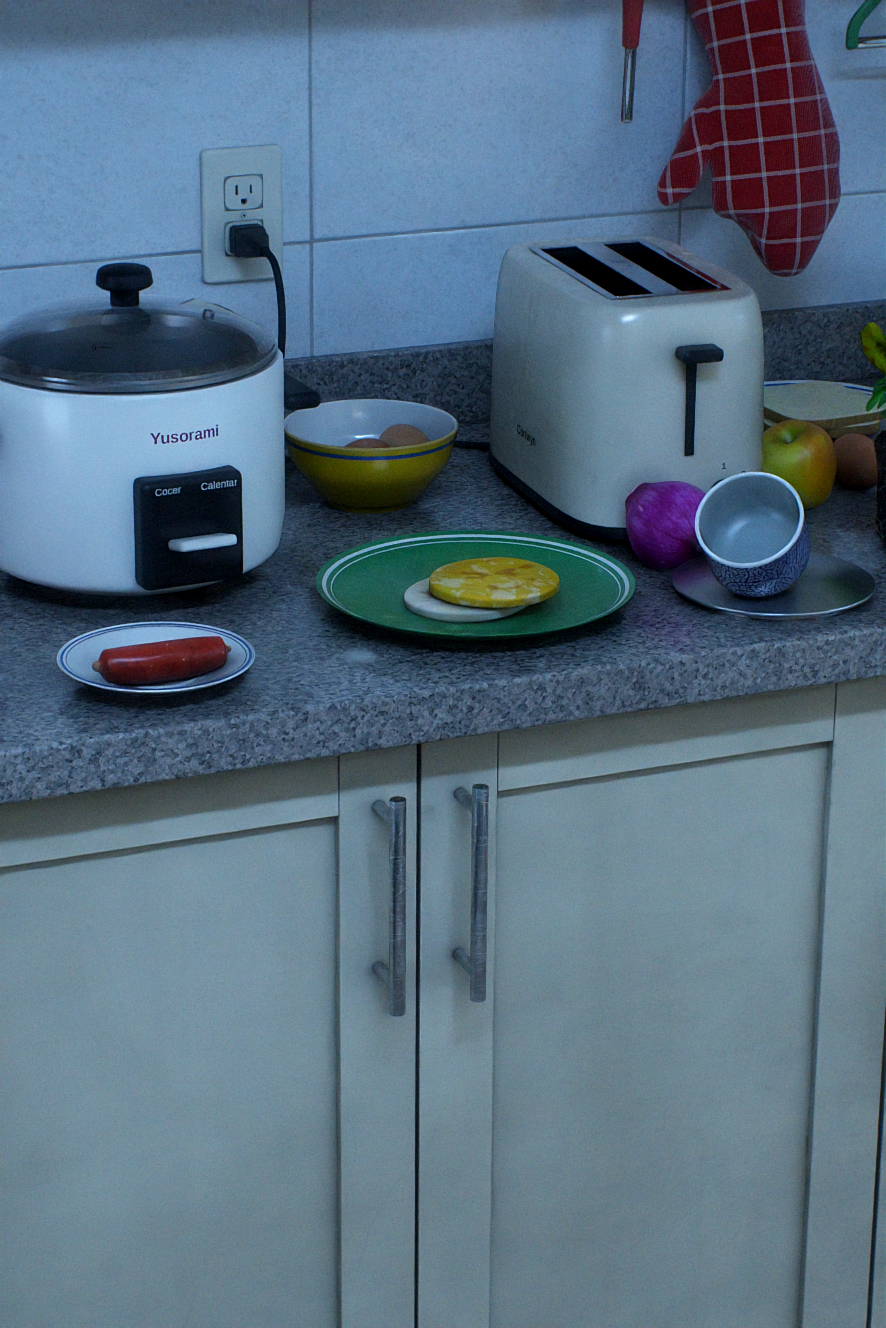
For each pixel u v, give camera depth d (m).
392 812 2.326
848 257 3.044
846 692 2.490
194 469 2.407
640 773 2.453
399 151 2.839
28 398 2.391
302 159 2.807
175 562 2.410
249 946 2.374
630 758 2.436
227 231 2.794
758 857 2.519
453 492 2.734
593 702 2.360
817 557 2.514
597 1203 2.570
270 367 2.451
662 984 2.524
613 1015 2.516
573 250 2.738
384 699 2.295
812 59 2.858
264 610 2.460
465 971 2.442
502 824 2.422
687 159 2.852
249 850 2.348
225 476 2.407
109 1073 2.365
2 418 2.414
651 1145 2.571
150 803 2.297
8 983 2.310
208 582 2.449
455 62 2.831
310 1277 2.489
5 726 2.237
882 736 2.516
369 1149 2.462
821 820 2.530
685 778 2.470
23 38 2.681
